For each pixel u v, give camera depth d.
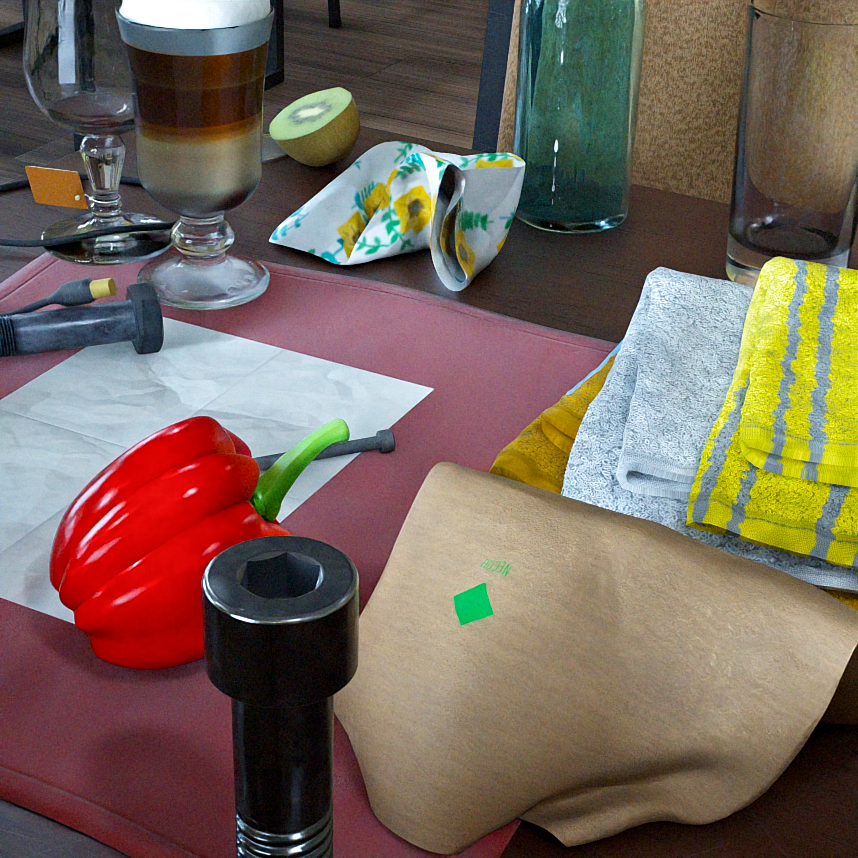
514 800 0.550
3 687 0.622
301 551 0.454
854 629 0.537
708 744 0.550
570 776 0.554
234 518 0.602
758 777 0.554
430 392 0.828
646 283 0.836
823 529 0.666
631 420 0.713
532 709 0.547
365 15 4.101
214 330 0.881
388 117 3.468
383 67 3.753
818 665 0.537
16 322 0.827
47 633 0.651
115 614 0.594
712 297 0.807
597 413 0.736
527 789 0.549
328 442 0.632
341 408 0.811
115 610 0.594
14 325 0.826
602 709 0.551
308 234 0.965
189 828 0.560
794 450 0.673
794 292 0.778
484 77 1.245
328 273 0.945
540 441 0.748
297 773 0.459
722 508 0.674
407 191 0.947
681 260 0.976
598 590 0.561
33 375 0.832
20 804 0.568
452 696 0.552
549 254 0.979
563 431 0.746
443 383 0.837
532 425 0.760
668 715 0.551
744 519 0.672
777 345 0.745
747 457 0.678
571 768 0.551
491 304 0.918
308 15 4.088
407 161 0.929
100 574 0.597
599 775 0.557
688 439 0.710
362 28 4.006
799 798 0.582
